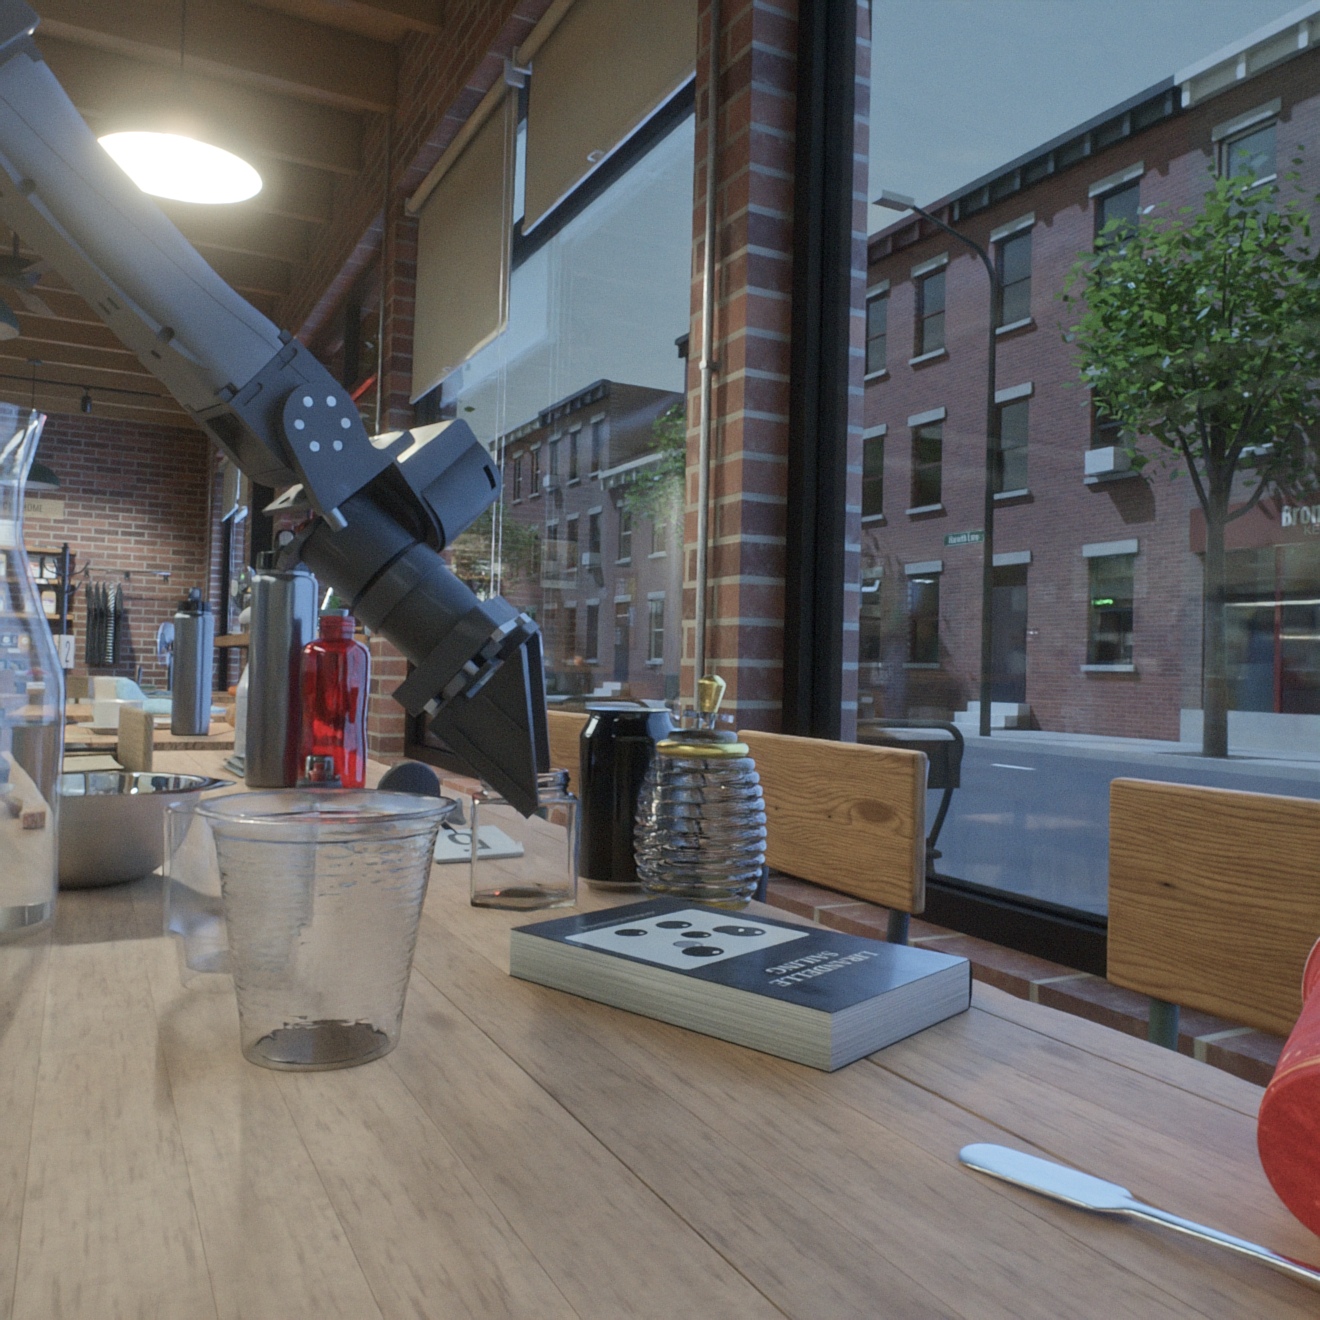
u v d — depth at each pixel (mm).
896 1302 258
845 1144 344
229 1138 337
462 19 3437
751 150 1888
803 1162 331
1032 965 1344
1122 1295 263
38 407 9443
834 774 1140
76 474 9871
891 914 1059
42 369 8397
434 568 662
